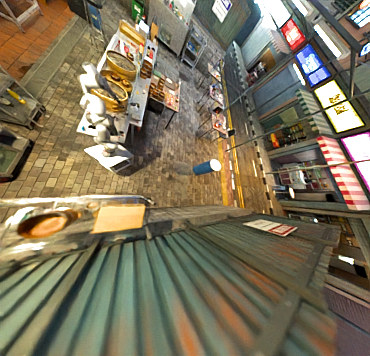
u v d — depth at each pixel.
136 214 0.705
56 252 0.694
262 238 0.952
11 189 1.268
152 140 2.516
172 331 0.311
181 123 3.234
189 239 0.892
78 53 2.097
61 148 1.606
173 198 2.426
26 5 1.826
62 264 0.557
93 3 1.717
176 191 2.517
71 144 1.681
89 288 0.425
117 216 0.645
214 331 0.303
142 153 2.294
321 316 0.352
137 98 1.631
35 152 1.449
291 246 0.818
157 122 2.737
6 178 1.213
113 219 0.631
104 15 2.686
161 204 2.237
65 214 0.551
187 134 3.256
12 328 0.298
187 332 0.299
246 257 0.603
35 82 1.633
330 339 0.293
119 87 1.308
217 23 3.474
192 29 3.502
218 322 0.336
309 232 1.137
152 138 2.530
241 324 0.321
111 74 1.446
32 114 1.427
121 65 1.473
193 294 0.411
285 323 0.318
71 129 1.731
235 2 3.076
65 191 1.511
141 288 0.436
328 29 1.402
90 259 0.603
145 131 2.475
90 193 1.655
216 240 0.814
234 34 3.695
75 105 1.844
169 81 2.261
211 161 2.418
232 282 0.482
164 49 3.741
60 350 0.260
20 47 1.643
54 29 1.971
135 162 2.163
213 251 0.718
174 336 0.299
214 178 3.431
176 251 0.706
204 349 0.277
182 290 0.434
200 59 4.359
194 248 0.770
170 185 2.473
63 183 1.520
